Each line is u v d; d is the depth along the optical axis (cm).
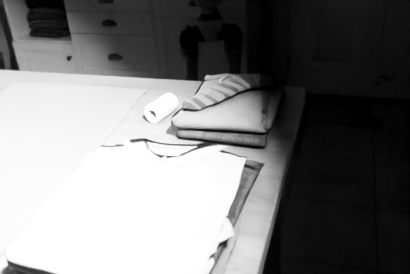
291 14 299.5
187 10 258.2
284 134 93.4
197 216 62.4
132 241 58.9
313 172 239.5
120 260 56.1
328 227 201.3
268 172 81.6
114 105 110.2
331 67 308.7
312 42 305.1
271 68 321.4
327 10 291.9
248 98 97.3
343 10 289.1
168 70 281.1
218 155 77.5
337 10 290.1
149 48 276.7
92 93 117.6
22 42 301.7
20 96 118.9
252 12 264.6
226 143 91.6
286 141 90.9
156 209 64.8
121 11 270.3
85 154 90.2
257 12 278.9
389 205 212.1
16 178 84.3
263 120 88.8
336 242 192.7
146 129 99.1
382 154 250.7
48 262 55.9
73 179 72.4
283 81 322.1
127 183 71.4
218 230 58.3
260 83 99.5
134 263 54.6
